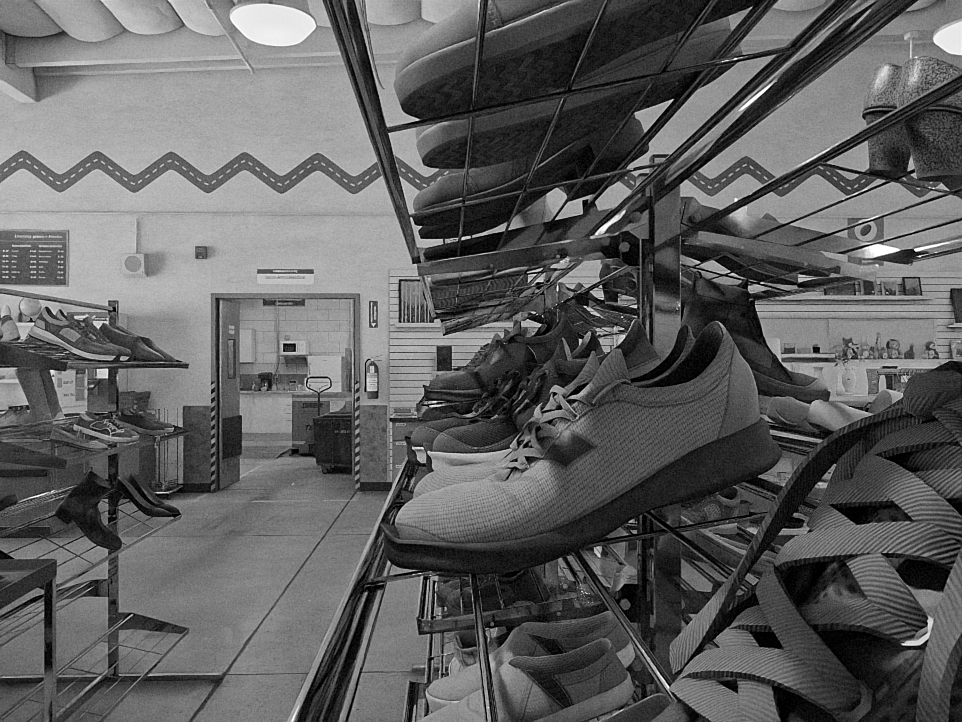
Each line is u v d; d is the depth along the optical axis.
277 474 10.499
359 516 7.581
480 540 0.472
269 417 15.020
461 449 0.866
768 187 0.942
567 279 9.164
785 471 6.665
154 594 5.012
